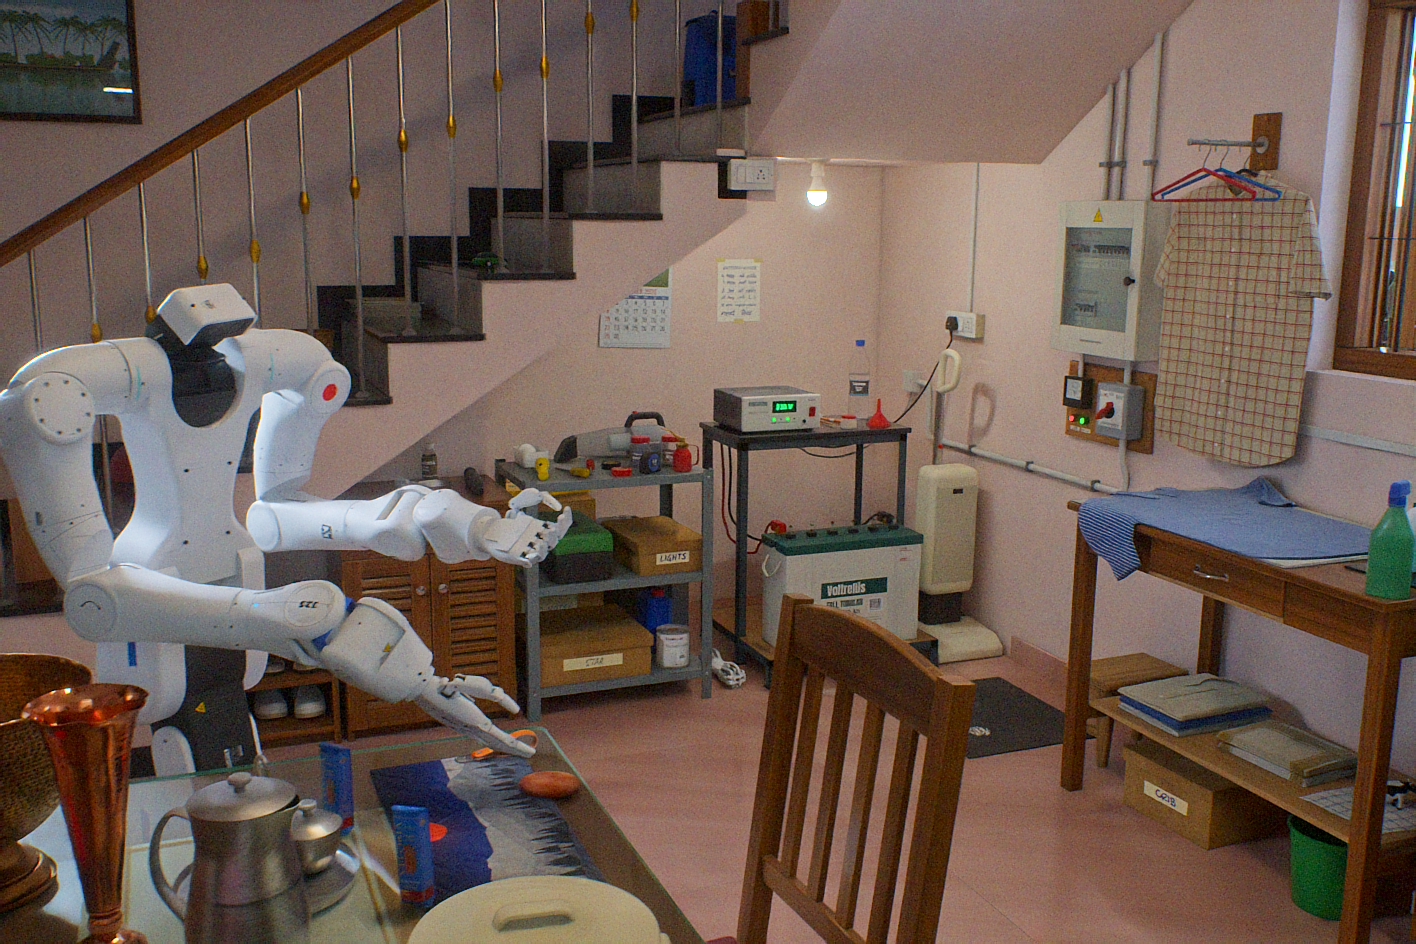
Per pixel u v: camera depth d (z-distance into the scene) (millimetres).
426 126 4648
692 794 3584
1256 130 3502
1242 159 3572
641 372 5112
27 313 4289
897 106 3904
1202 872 3183
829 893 3067
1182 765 3409
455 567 3919
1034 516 4543
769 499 5420
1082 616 3524
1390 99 3284
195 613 1711
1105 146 4050
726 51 4781
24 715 1323
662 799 3552
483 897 1298
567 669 4116
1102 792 3621
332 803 1665
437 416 3792
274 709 3904
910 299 5205
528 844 1651
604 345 5029
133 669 1950
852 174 5294
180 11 4295
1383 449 3201
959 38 3650
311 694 3969
